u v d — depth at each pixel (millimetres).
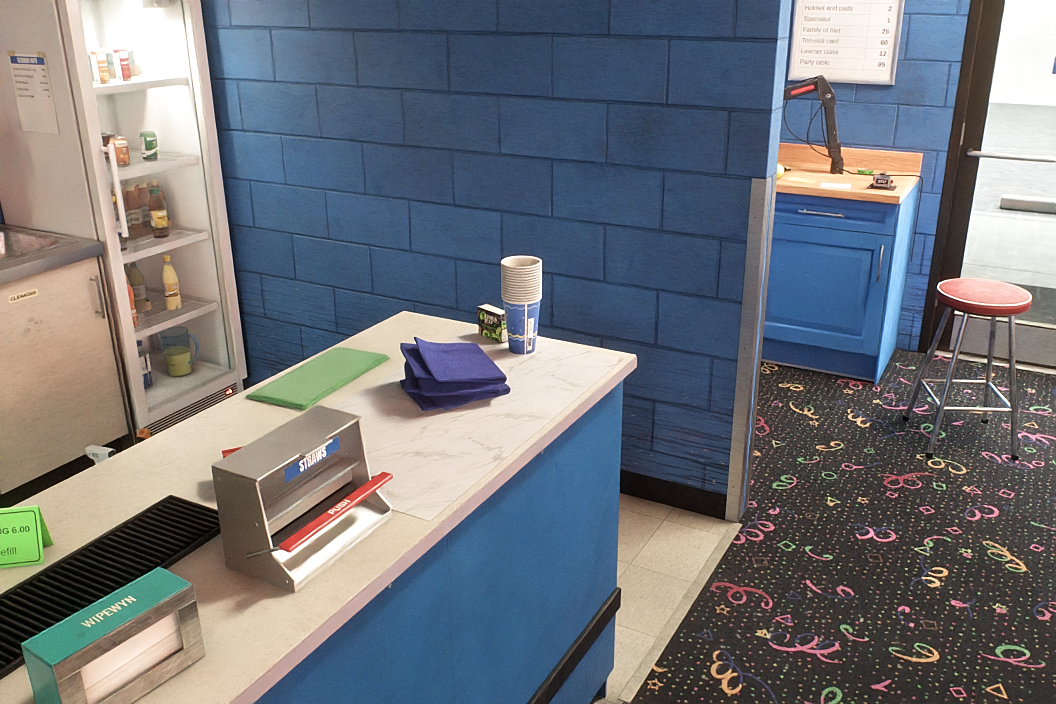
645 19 2916
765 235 2995
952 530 3286
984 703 2508
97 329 3592
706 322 3149
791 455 3806
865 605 2902
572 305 3381
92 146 3406
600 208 3202
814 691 2557
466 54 3258
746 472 3331
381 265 3750
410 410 1894
